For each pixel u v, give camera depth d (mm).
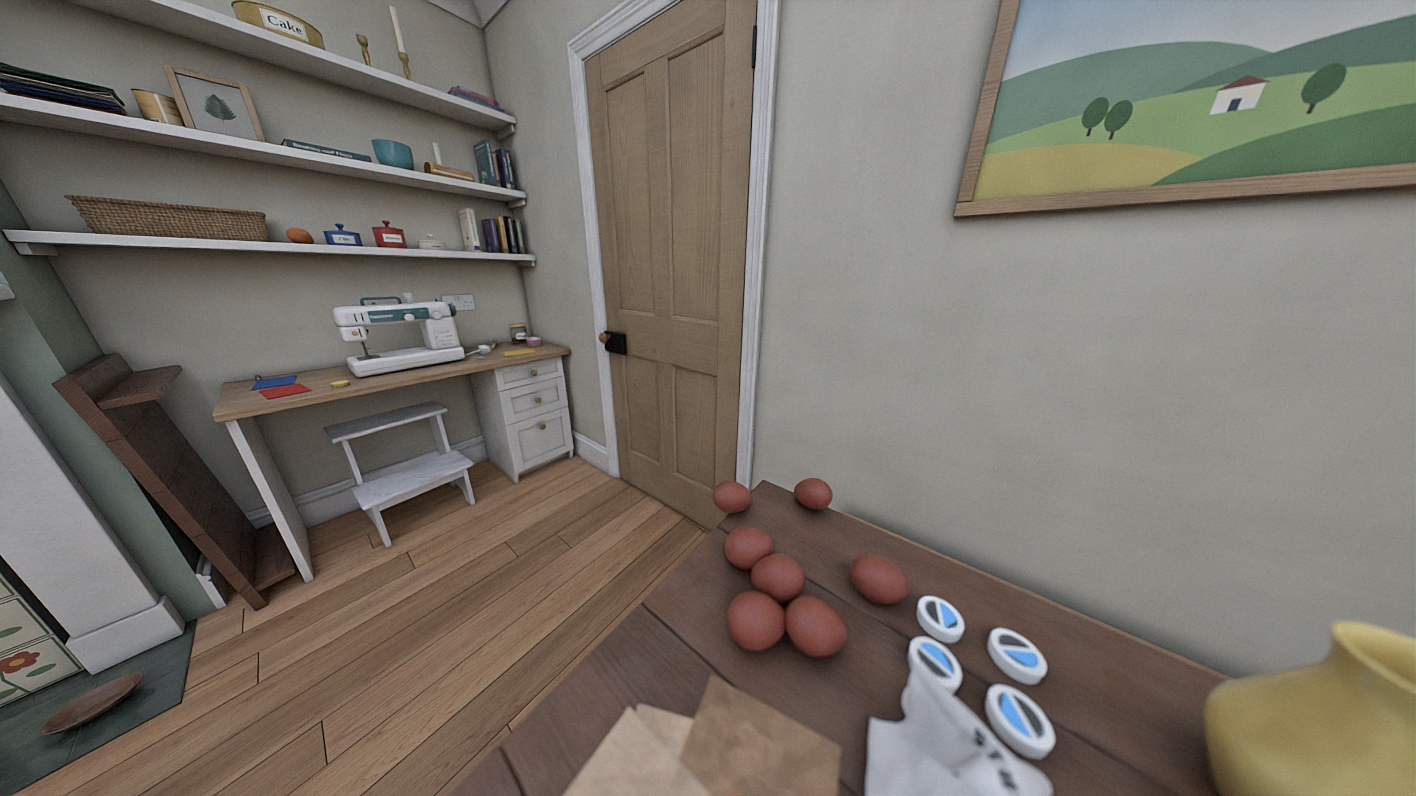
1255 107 491
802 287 989
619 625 421
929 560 525
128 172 1062
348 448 1403
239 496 1366
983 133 663
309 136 1326
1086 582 751
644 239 1357
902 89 740
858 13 755
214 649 1043
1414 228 449
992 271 721
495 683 970
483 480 1893
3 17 893
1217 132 514
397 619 1141
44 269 959
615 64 1218
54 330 902
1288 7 459
